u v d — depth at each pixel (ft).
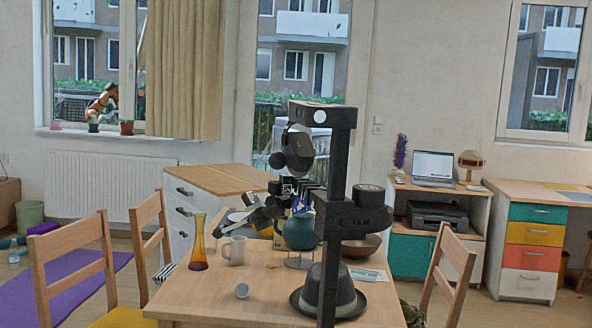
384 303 5.588
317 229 4.182
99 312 10.049
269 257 6.714
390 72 13.062
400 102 13.161
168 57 12.791
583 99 13.266
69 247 6.436
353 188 4.228
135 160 13.571
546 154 13.101
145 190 13.667
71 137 13.937
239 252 6.340
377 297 5.726
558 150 13.065
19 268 11.838
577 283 12.876
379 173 13.486
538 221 11.313
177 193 10.770
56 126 13.825
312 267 5.399
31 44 13.615
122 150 13.891
